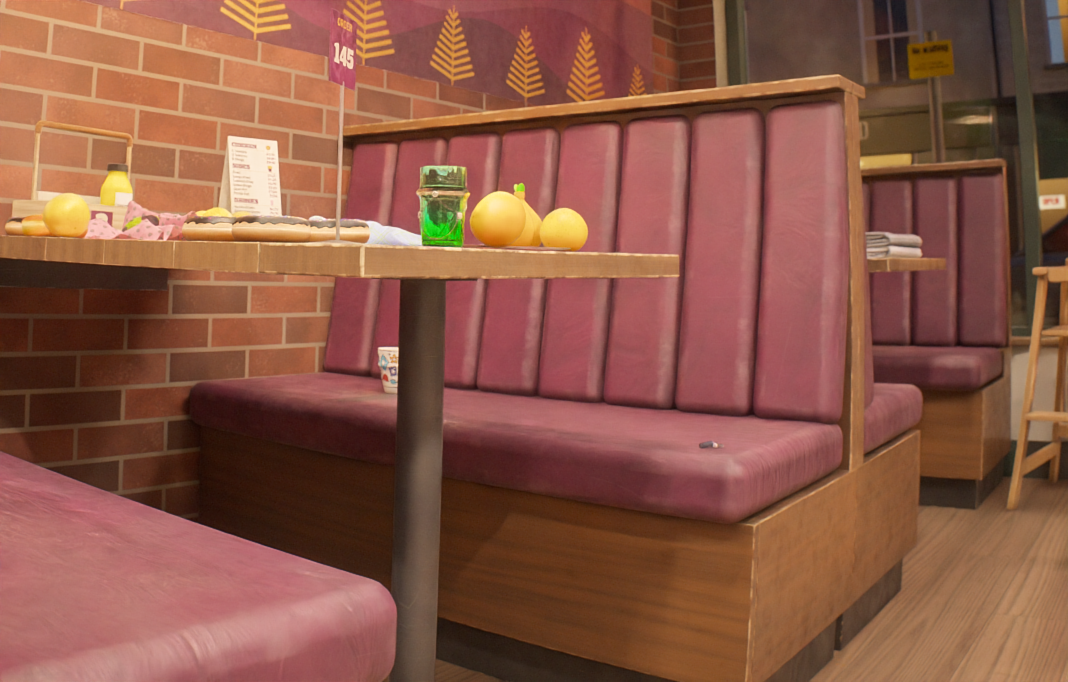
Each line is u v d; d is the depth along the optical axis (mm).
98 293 2039
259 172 1866
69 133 2033
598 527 1483
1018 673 1427
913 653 1581
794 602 1415
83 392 1984
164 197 2186
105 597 726
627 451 1435
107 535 902
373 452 1758
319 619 736
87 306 2016
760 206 1815
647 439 1498
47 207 1419
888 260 2201
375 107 2708
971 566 2051
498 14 3166
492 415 1761
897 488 1863
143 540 894
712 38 3997
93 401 1998
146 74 2187
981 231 3044
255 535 2001
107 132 1896
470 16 3058
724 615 1317
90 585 752
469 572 1631
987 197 3062
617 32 3717
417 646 1183
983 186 3082
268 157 1888
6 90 1940
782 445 1443
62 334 1967
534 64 3284
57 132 2013
